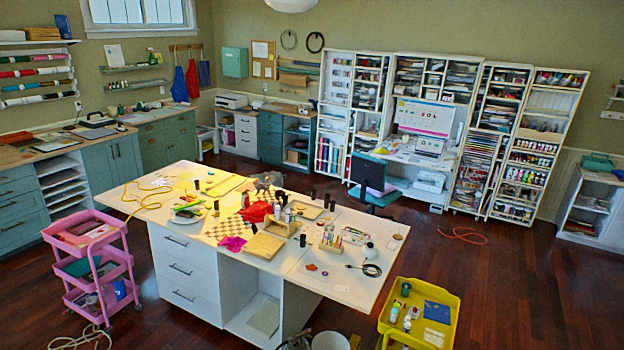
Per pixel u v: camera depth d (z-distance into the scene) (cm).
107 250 276.5
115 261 265.7
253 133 545.9
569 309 301.3
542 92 356.6
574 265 356.4
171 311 279.0
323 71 453.6
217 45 577.5
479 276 333.8
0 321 264.7
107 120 409.3
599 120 377.0
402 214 431.7
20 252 336.4
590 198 370.8
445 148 433.3
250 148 559.8
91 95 422.0
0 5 330.2
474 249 372.7
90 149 365.3
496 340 268.3
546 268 349.8
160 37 486.6
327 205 264.6
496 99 396.9
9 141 344.8
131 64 456.5
